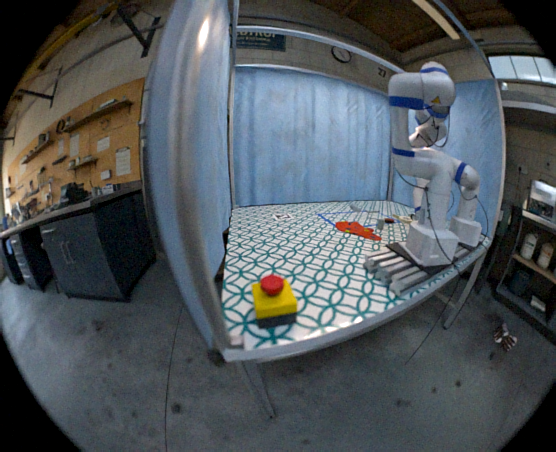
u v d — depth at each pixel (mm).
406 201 1254
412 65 1606
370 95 1092
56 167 760
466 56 695
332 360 773
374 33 1456
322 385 630
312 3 1094
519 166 651
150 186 128
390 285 346
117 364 476
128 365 512
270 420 450
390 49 1617
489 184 550
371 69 1694
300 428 412
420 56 1347
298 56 1438
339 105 1073
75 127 748
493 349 422
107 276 833
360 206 1158
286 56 1407
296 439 358
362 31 1420
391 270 357
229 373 678
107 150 1109
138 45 753
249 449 294
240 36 1160
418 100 264
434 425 235
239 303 325
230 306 314
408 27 1013
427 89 228
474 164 623
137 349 645
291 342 243
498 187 488
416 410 365
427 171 338
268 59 1378
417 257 369
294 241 616
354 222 775
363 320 279
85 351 399
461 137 661
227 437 335
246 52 1276
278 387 626
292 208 1076
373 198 1378
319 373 701
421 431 241
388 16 972
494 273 1091
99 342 536
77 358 304
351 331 281
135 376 470
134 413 262
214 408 467
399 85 264
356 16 1203
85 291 763
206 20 86
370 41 1514
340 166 1229
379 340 857
